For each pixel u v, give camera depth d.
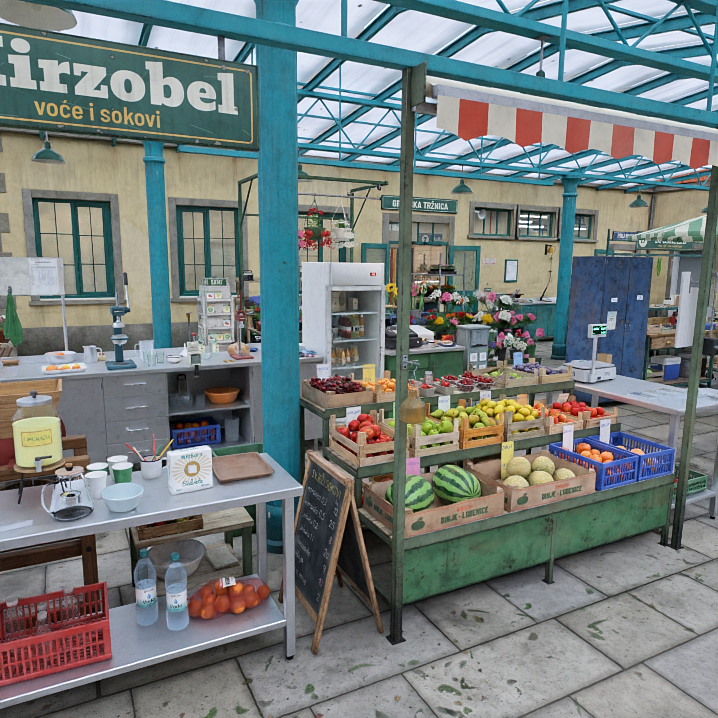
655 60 4.298
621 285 6.754
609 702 2.298
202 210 10.911
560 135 2.444
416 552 2.697
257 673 2.439
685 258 15.813
